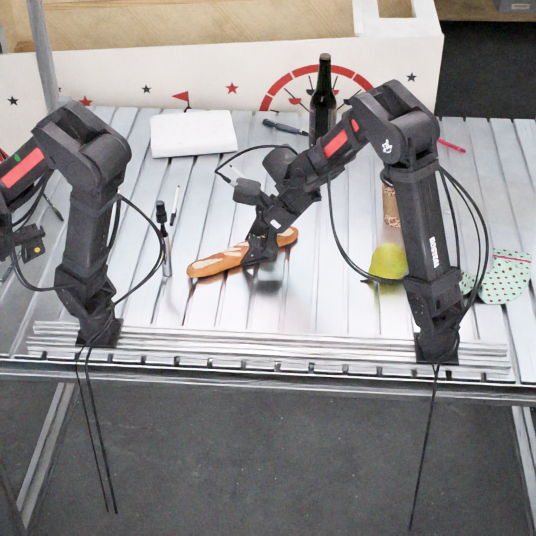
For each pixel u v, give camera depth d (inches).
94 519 85.00
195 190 70.74
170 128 75.78
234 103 88.39
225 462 90.25
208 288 61.13
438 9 165.87
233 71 86.03
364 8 88.84
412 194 48.83
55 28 106.55
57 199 69.92
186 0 102.77
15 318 58.87
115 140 46.24
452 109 148.13
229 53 84.77
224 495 87.05
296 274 62.24
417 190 48.68
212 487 87.82
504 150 75.11
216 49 84.56
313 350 55.08
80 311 53.05
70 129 46.47
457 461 90.07
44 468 79.14
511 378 54.11
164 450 91.55
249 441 92.39
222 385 57.06
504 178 71.99
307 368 54.95
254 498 86.74
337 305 59.60
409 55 84.00
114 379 57.53
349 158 54.38
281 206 59.65
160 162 74.11
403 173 48.54
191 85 87.27
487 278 61.51
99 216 48.16
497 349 55.12
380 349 55.95
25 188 49.73
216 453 91.18
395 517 84.85
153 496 87.03
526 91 152.93
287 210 59.72
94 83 87.65
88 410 96.00
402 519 84.67
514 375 54.31
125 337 57.08
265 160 59.58
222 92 87.63
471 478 88.39
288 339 56.01
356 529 83.84
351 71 85.41
